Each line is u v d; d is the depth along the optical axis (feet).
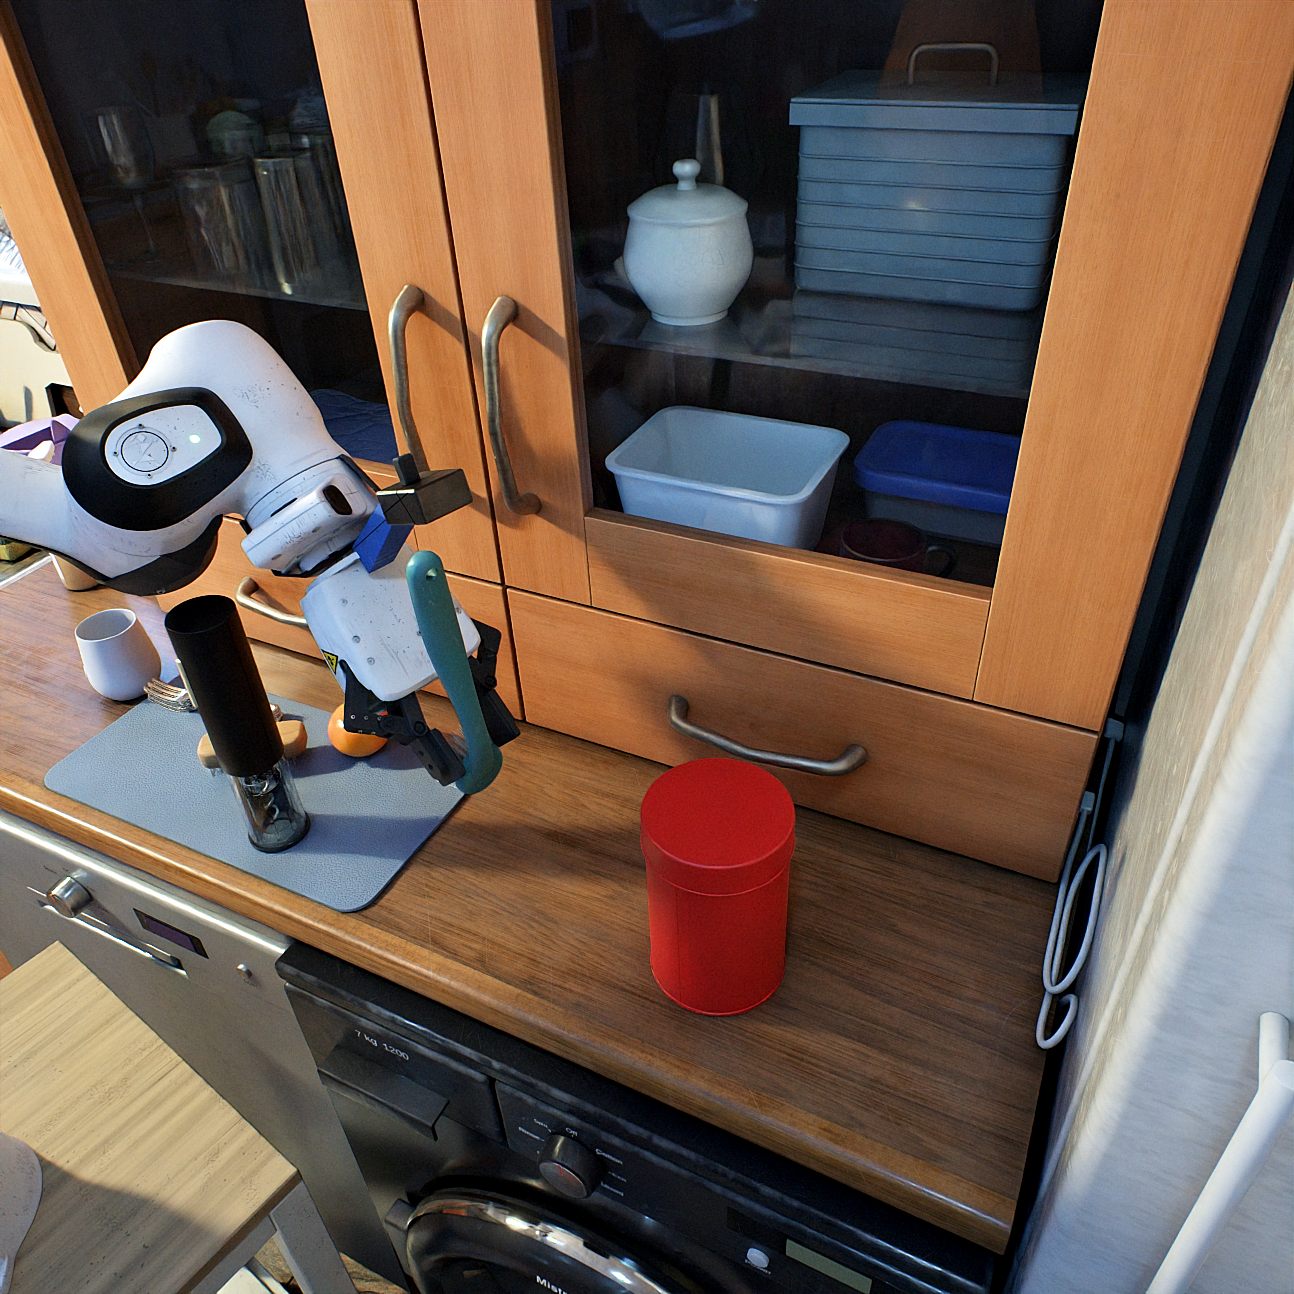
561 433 2.574
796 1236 2.302
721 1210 2.400
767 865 2.142
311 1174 4.060
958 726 2.522
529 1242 2.821
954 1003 2.410
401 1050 2.735
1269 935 1.219
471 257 2.407
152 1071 2.910
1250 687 1.116
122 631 3.535
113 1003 3.099
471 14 2.086
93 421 2.137
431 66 2.188
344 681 2.381
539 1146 2.674
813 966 2.510
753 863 2.114
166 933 3.251
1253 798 1.130
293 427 2.338
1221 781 1.167
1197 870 1.228
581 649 2.979
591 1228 2.940
